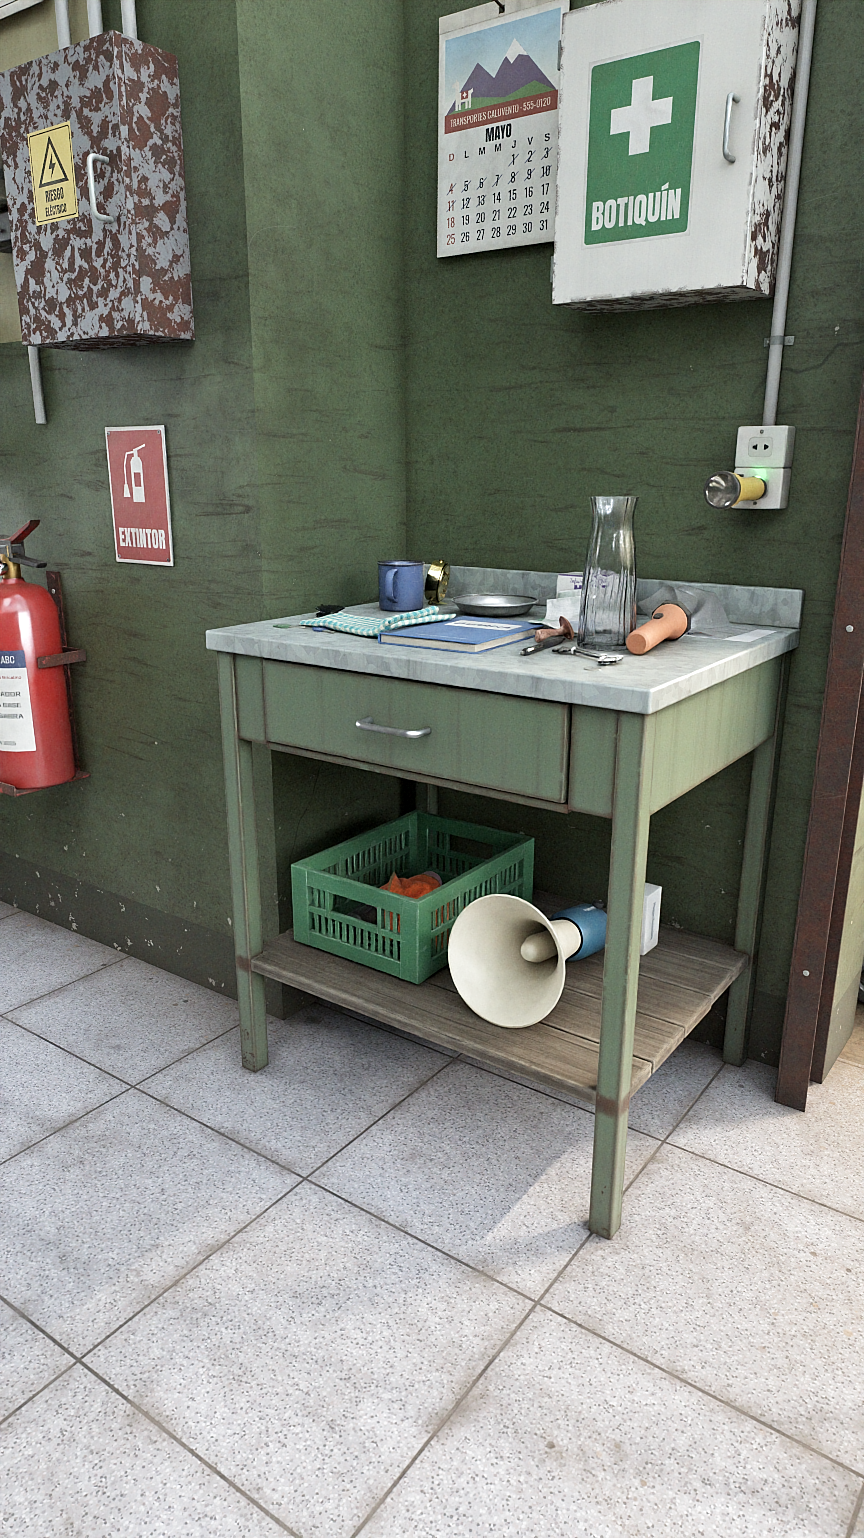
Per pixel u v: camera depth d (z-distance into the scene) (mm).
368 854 2080
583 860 1932
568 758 1257
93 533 1935
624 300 1517
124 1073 1781
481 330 1790
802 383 1503
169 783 1982
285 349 1650
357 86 1677
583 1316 1273
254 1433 1119
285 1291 1311
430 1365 1203
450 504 1915
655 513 1684
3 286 1915
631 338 1637
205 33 1500
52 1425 1128
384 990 1615
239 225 1549
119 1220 1434
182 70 1542
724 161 1363
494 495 1855
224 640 1542
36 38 1707
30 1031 1914
